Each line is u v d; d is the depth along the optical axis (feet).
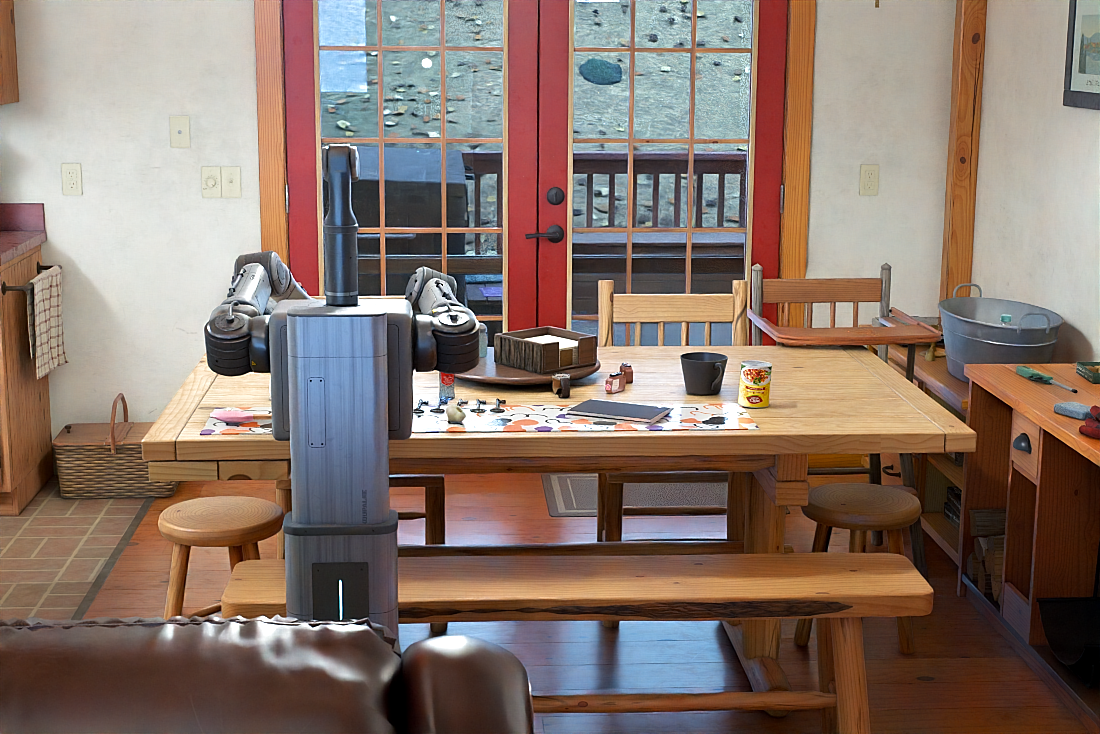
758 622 13.805
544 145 19.939
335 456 9.767
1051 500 14.047
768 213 20.285
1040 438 13.980
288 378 9.741
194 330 20.111
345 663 5.612
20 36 19.285
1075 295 16.966
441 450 12.141
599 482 16.391
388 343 10.030
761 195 20.235
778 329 15.993
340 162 9.998
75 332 20.020
